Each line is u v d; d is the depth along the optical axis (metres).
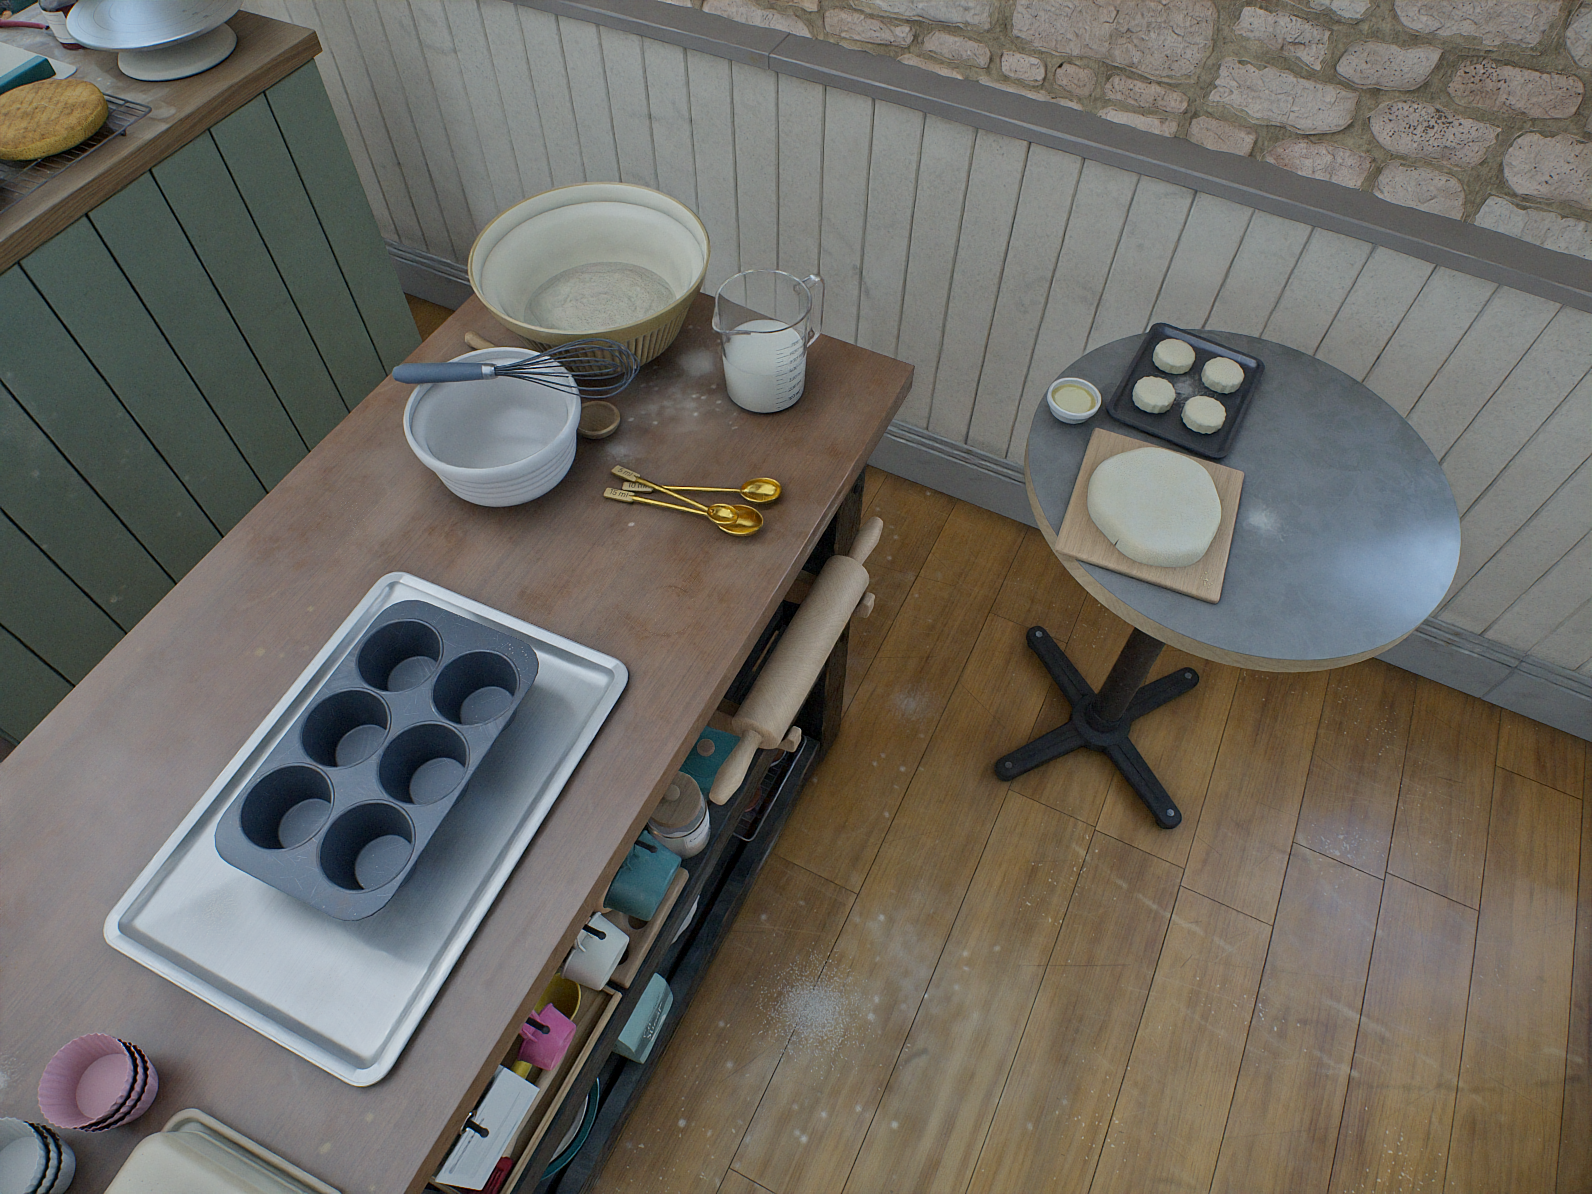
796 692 1.090
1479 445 1.658
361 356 2.122
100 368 1.586
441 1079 0.781
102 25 1.542
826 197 1.885
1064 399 1.397
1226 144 1.529
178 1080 0.775
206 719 0.954
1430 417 1.662
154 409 1.708
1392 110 1.385
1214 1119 1.622
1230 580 1.265
